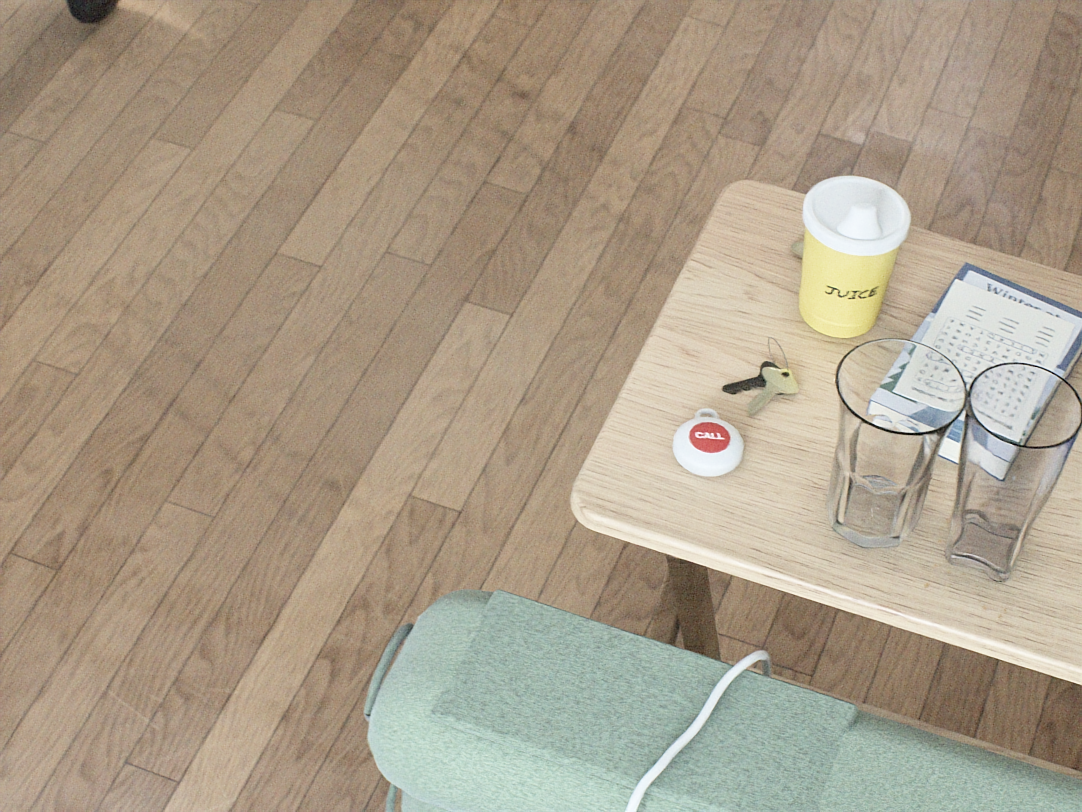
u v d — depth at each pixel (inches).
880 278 66.04
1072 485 64.07
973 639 60.26
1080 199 113.28
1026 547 62.40
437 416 100.84
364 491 97.65
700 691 59.52
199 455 98.55
